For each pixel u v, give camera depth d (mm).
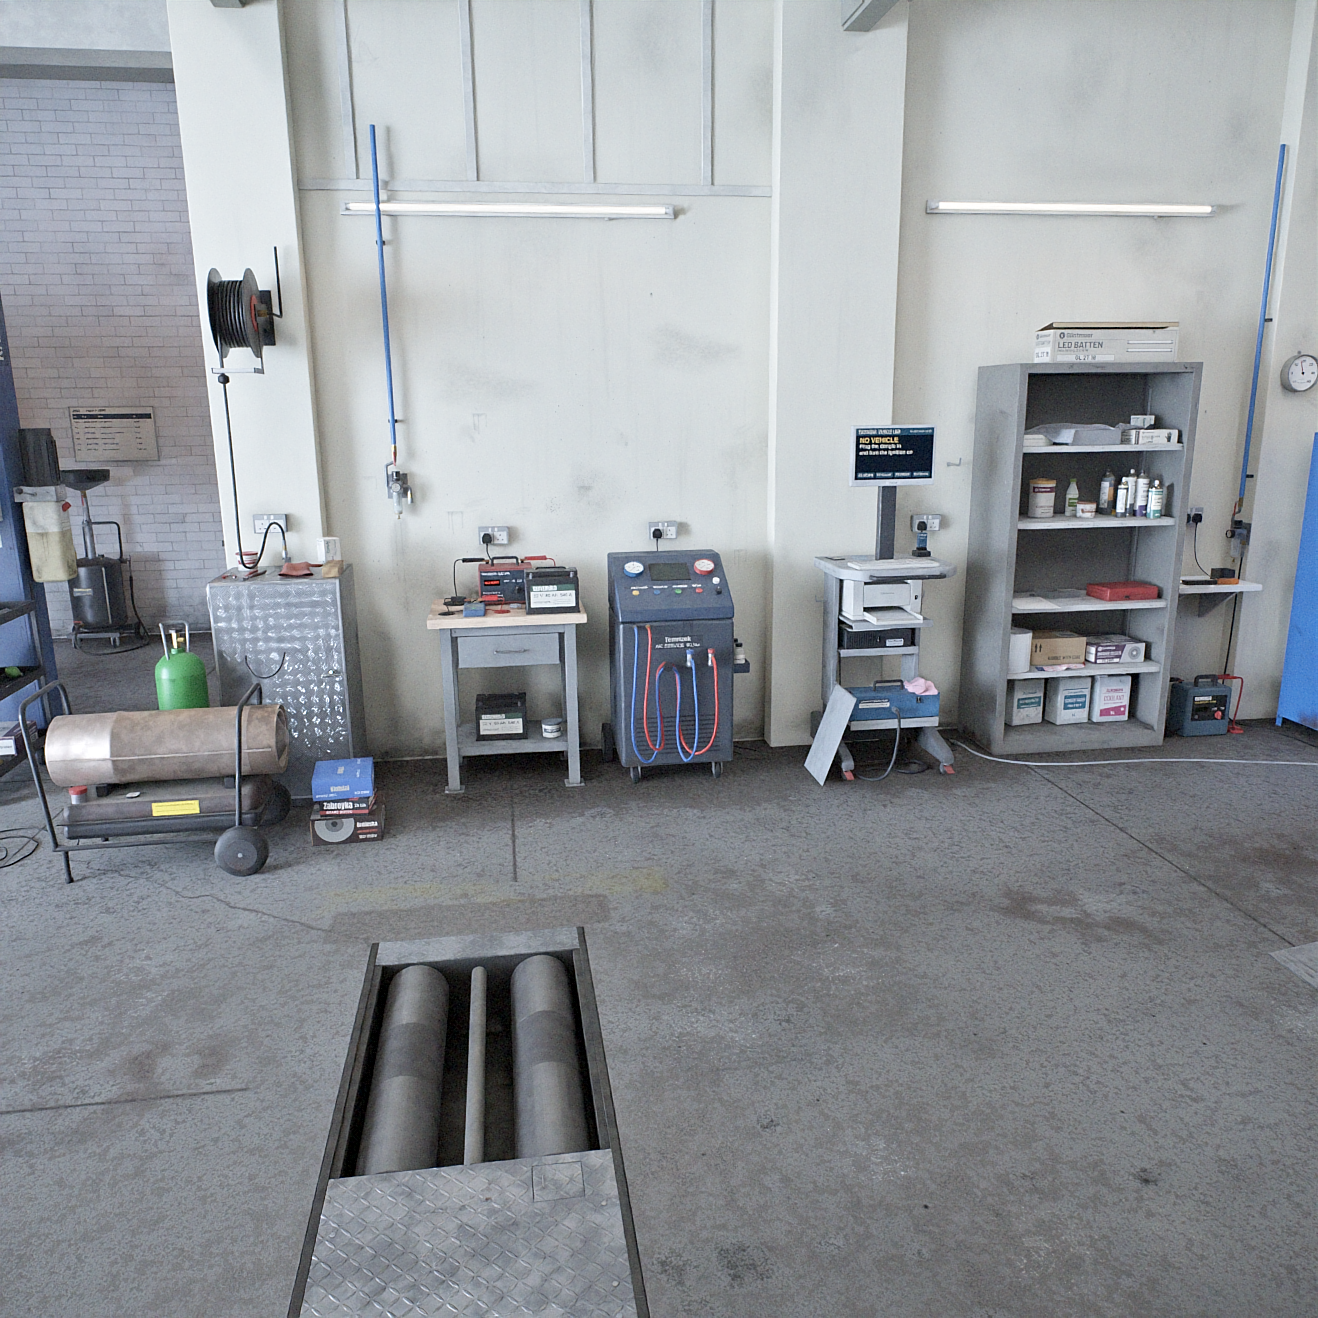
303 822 4655
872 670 5582
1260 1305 2118
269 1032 3088
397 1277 2212
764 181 5063
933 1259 2241
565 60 4817
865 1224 2339
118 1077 2888
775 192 5013
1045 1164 2516
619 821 4622
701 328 5179
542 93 4835
